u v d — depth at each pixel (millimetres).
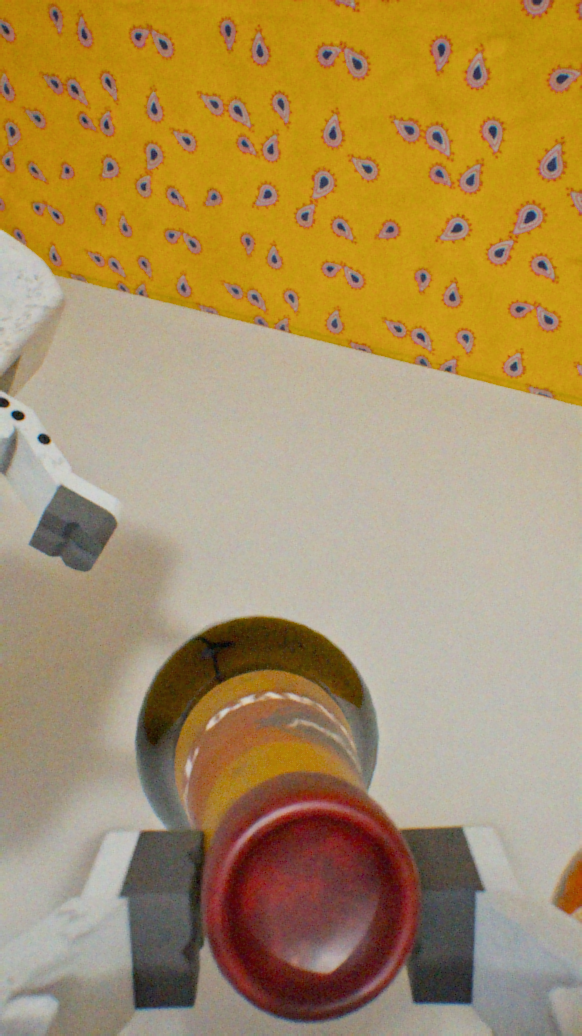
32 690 550
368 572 616
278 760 114
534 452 710
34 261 220
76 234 931
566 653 553
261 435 744
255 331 878
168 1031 398
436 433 735
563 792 480
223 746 133
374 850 93
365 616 585
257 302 867
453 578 607
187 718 175
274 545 641
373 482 690
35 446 195
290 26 647
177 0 678
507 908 96
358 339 834
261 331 878
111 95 776
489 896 98
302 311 845
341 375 810
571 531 638
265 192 767
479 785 486
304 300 834
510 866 104
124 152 816
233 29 672
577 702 525
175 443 741
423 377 801
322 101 677
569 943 89
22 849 469
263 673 175
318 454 721
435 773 493
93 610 600
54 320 223
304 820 92
